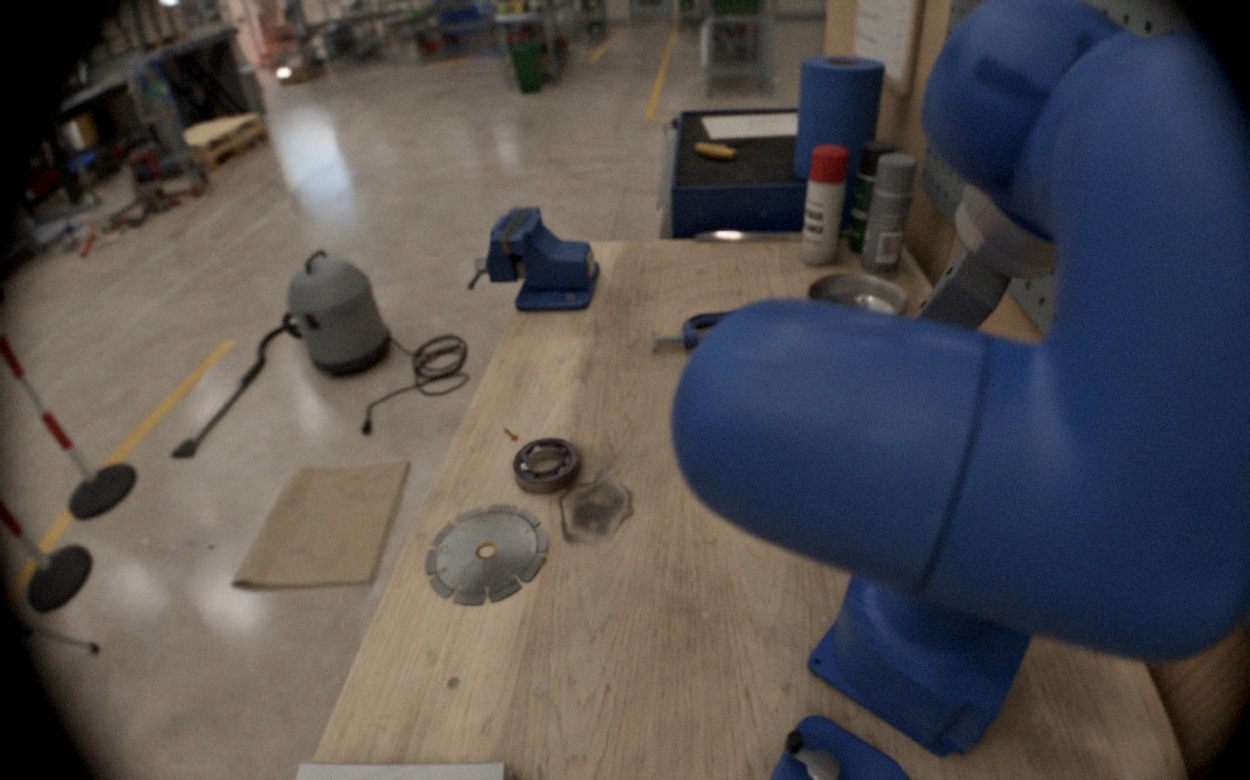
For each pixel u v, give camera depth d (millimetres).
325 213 4067
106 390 2475
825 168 951
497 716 470
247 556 1702
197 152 5241
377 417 2198
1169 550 113
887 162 899
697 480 175
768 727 453
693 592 553
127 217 4480
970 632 400
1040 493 126
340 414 2225
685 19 11666
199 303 3097
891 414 141
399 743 454
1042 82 185
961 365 143
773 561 575
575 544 604
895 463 139
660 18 13014
